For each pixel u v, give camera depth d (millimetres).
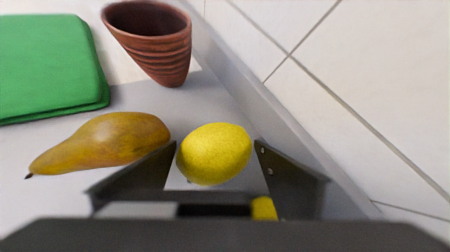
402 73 66
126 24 127
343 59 83
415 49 60
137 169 58
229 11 149
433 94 61
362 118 89
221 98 202
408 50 62
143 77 197
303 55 103
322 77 99
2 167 126
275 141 159
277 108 134
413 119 70
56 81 152
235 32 157
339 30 79
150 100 183
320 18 84
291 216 60
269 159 84
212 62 206
